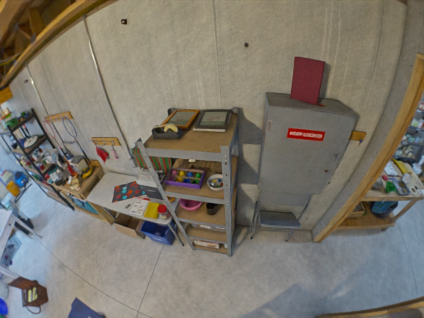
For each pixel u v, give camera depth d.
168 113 1.039
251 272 1.487
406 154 1.925
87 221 2.034
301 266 1.446
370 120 0.782
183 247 1.767
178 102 1.033
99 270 1.481
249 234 1.838
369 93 0.683
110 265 1.550
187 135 0.826
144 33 0.749
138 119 1.190
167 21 0.692
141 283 1.418
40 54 0.855
